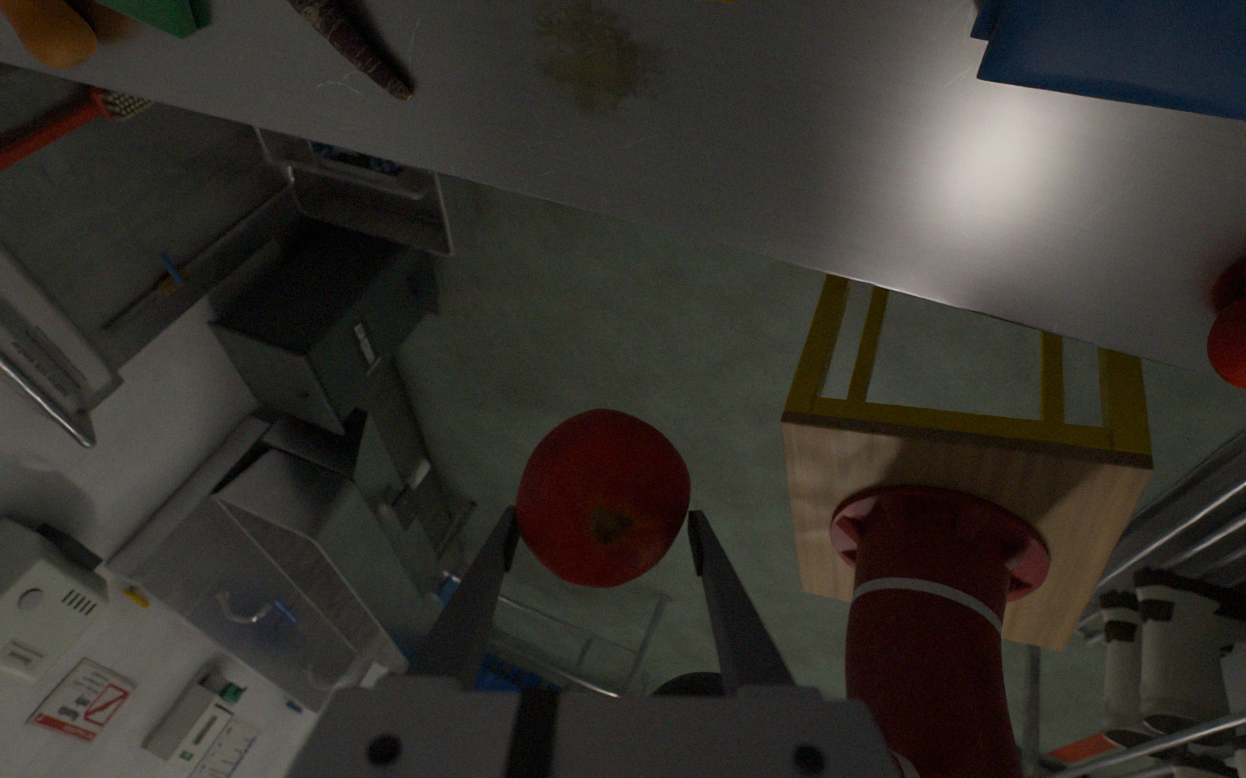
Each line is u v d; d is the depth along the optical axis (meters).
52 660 1.435
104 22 0.612
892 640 0.578
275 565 2.183
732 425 2.067
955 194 0.421
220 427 1.898
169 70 0.626
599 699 0.133
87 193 1.314
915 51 0.371
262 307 1.732
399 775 0.114
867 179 0.437
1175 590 1.550
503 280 1.991
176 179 1.482
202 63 0.601
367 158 1.677
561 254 1.815
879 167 0.428
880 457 0.623
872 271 0.487
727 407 2.013
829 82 0.402
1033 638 0.742
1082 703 2.454
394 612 2.310
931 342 1.545
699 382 1.979
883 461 0.626
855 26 0.374
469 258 1.978
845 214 0.462
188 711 2.042
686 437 2.210
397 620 2.350
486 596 0.191
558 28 0.444
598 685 3.003
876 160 0.426
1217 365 0.386
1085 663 2.255
